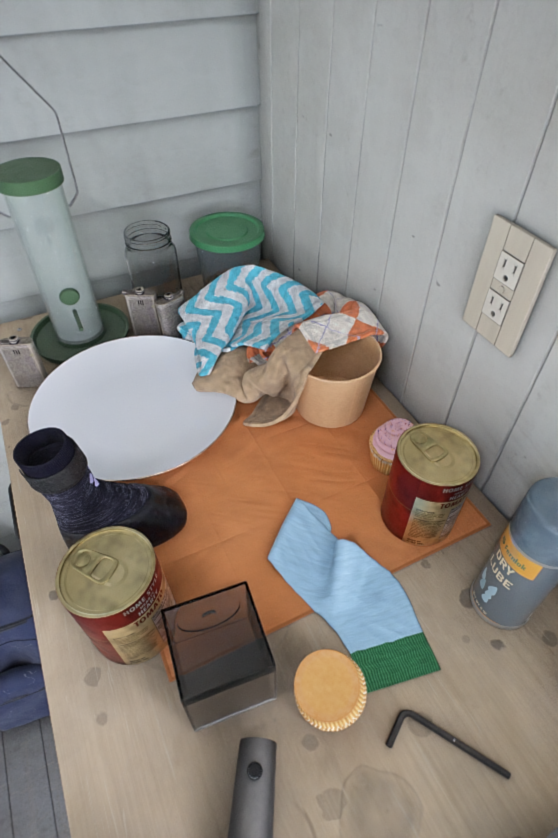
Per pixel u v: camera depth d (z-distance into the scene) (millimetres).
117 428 678
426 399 673
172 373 752
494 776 429
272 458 655
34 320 850
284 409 703
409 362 681
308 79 683
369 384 654
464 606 527
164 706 463
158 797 418
